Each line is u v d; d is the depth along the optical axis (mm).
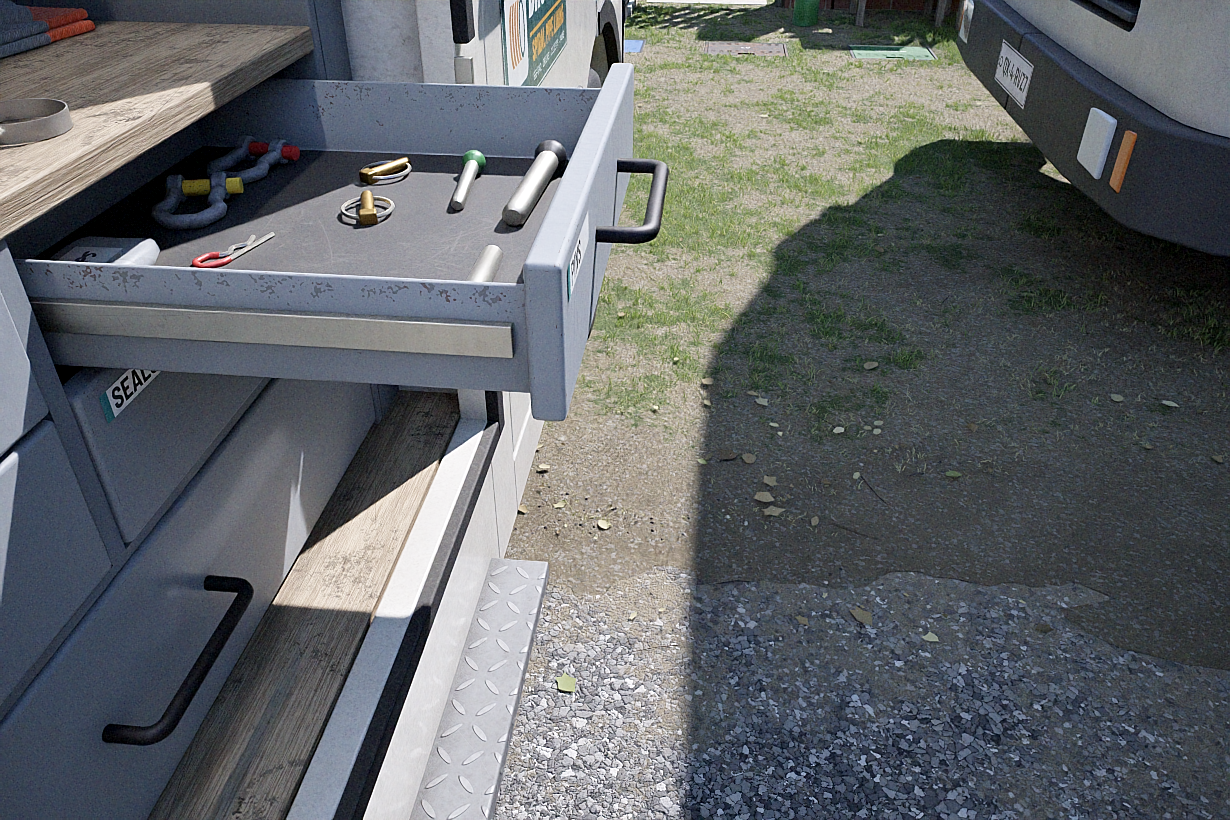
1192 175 1982
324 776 708
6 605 510
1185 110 2003
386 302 513
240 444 763
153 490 643
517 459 1323
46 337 551
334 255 688
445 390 1159
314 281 510
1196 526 1778
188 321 525
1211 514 1808
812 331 2415
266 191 799
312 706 760
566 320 503
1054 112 2500
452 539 937
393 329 514
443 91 849
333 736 738
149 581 645
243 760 718
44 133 564
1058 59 2519
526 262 478
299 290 514
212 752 724
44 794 551
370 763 721
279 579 852
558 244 495
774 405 2118
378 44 932
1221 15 1877
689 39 5331
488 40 1010
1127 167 2112
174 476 668
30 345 522
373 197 771
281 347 537
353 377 543
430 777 919
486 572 1160
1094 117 2252
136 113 614
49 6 866
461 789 908
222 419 732
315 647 813
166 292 524
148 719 654
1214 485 1884
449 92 849
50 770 555
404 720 846
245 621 791
